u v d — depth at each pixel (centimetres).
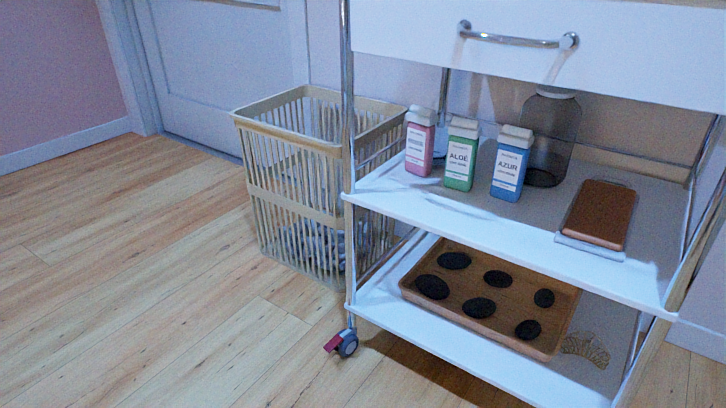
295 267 127.7
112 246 138.1
